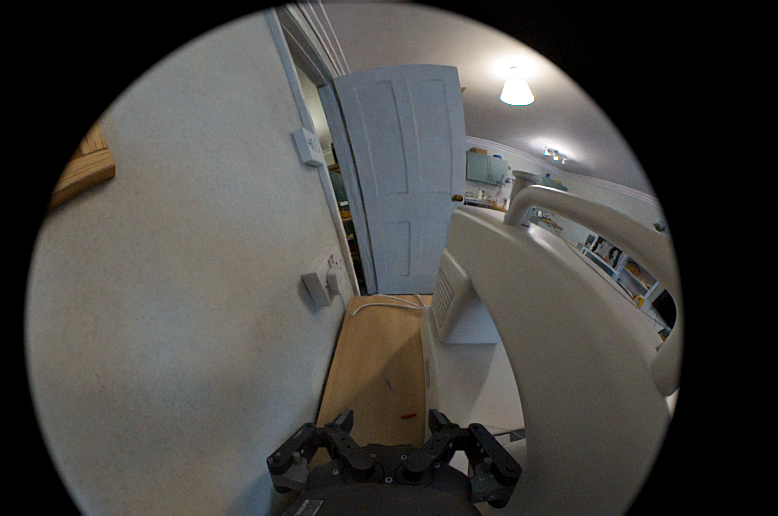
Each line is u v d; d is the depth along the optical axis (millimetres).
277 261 178
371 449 69
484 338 176
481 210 83
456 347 204
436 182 595
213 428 80
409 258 1160
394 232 1002
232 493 64
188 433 54
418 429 206
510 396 125
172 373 56
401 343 330
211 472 57
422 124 284
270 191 132
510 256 56
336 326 409
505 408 119
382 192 756
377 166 601
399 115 263
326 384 307
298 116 98
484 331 164
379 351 331
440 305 199
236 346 123
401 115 261
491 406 130
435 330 235
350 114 294
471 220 91
